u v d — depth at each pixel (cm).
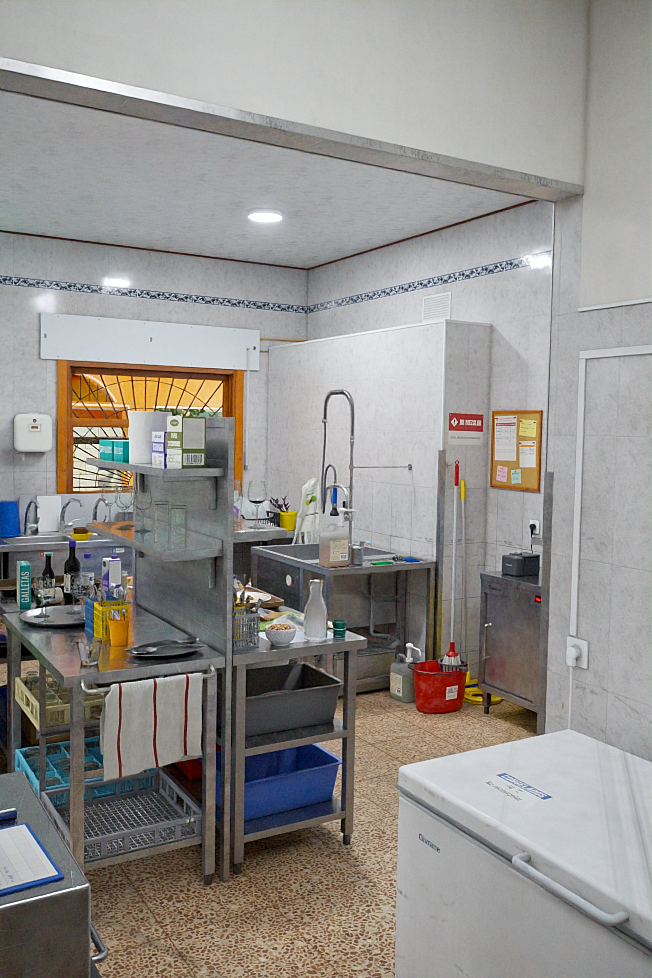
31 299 693.6
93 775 306.5
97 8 188.7
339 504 697.0
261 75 209.1
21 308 690.2
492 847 195.7
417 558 602.6
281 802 357.3
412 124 232.0
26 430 685.5
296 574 589.8
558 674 276.8
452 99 238.2
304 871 340.6
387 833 374.0
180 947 289.4
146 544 333.7
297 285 813.8
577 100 261.7
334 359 700.7
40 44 183.2
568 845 185.3
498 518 594.6
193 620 355.1
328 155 232.8
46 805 343.4
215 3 202.2
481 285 606.4
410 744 480.8
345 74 220.8
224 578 326.1
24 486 699.3
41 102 407.9
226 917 307.6
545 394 554.8
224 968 278.6
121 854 313.8
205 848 326.7
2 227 669.5
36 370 698.8
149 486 399.5
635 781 220.3
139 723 302.6
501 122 247.4
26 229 674.8
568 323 271.1
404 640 622.4
